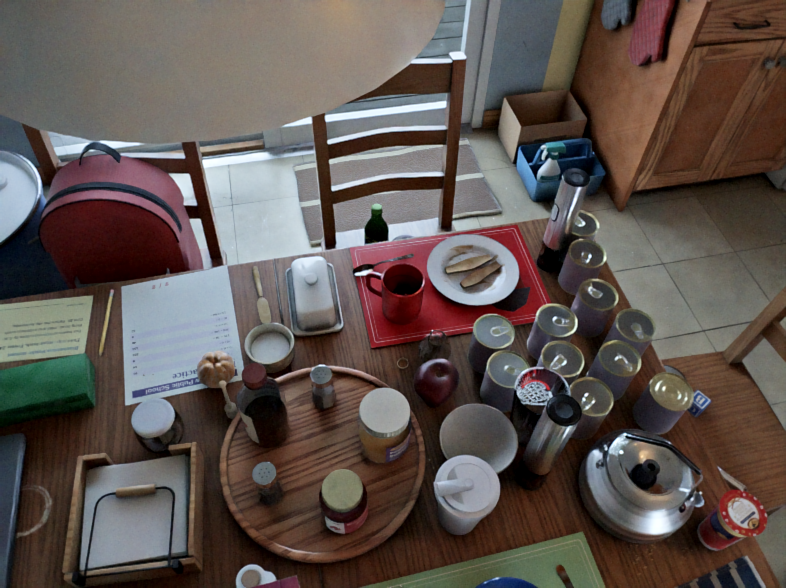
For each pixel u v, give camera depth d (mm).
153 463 1046
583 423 1087
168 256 1447
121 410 1148
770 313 1446
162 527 984
